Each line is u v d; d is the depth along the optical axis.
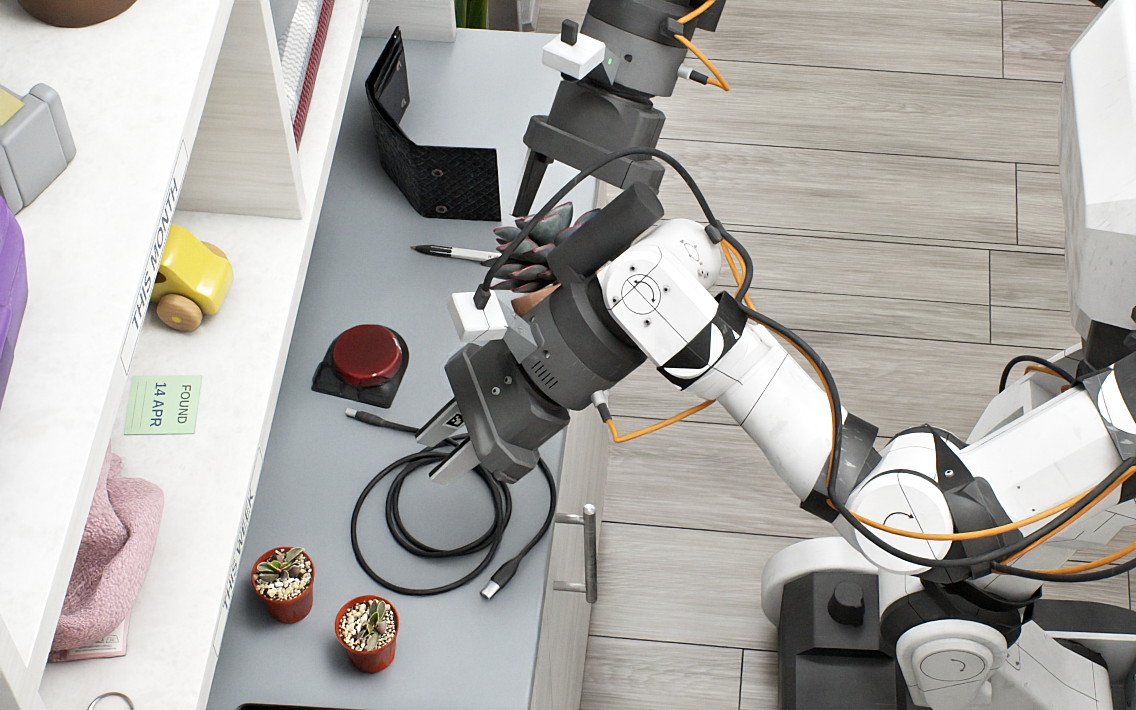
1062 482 1.536
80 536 1.095
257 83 1.489
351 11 1.736
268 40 1.453
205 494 1.462
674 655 2.829
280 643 1.834
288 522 1.906
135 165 1.215
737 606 2.871
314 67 1.667
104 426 1.122
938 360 3.107
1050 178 3.309
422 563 1.878
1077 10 3.523
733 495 2.976
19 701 1.006
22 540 1.068
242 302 1.560
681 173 1.599
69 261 1.174
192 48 1.269
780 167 3.332
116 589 1.363
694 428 3.044
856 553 2.686
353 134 2.180
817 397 1.615
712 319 1.574
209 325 1.548
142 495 1.435
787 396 1.605
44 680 1.380
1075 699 2.380
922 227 3.255
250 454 1.481
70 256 1.176
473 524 1.901
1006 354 3.111
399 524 1.896
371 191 2.134
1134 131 1.596
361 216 2.115
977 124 3.378
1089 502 1.473
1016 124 3.376
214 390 1.514
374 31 2.254
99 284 1.164
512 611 1.848
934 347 3.121
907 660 2.165
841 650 2.596
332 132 1.665
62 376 1.128
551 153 1.732
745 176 3.323
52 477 1.090
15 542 1.068
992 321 3.147
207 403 1.507
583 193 2.128
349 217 2.115
